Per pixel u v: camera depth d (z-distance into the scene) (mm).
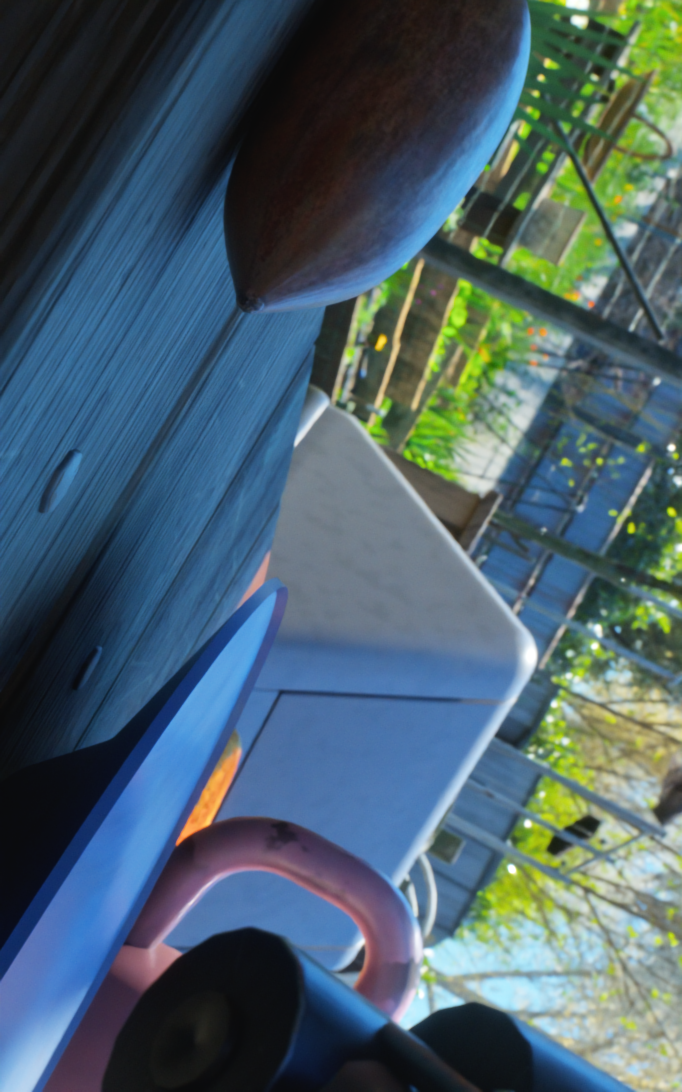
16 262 158
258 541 429
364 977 413
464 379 16109
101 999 406
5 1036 327
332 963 1608
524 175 6731
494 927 22352
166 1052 109
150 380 215
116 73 161
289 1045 103
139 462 236
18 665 243
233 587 428
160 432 248
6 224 159
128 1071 112
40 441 181
